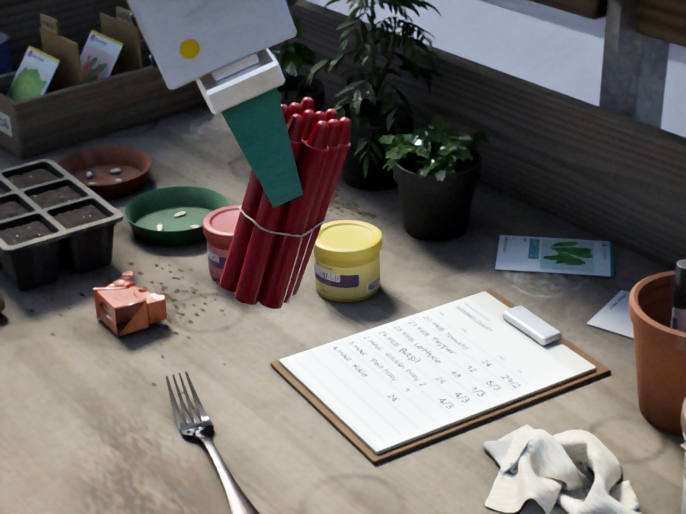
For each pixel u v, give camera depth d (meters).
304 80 1.542
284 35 0.572
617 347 1.140
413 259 1.294
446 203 1.298
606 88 1.375
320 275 1.218
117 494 0.971
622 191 1.285
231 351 1.146
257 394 1.085
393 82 1.524
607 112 1.284
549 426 1.037
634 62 1.333
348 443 1.022
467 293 1.231
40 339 1.171
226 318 1.198
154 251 1.320
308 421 1.049
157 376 1.113
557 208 1.367
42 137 1.542
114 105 1.593
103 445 1.026
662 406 1.015
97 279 1.270
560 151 1.337
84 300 1.233
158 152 1.548
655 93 1.366
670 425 1.020
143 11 0.548
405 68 1.411
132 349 1.153
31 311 1.213
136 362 1.134
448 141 1.307
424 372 1.096
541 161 1.364
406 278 1.259
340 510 0.949
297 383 1.092
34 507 0.959
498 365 1.104
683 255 1.247
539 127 1.351
